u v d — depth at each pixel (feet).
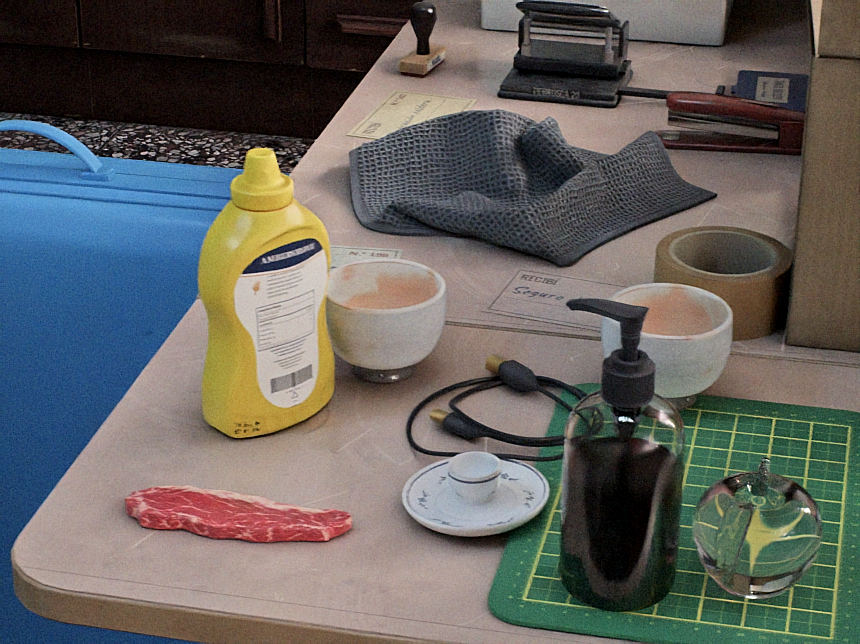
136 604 3.917
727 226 5.129
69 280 6.858
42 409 7.111
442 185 5.688
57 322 6.941
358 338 4.578
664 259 4.943
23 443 7.192
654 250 5.382
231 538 4.110
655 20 6.899
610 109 6.343
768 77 6.473
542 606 3.878
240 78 12.835
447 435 4.490
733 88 6.392
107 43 12.807
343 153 5.994
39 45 13.048
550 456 4.336
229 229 4.299
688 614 3.856
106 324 6.901
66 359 6.998
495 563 4.033
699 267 5.132
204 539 4.106
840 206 4.702
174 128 13.064
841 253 4.752
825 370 4.773
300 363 4.472
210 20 12.583
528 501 4.185
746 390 4.682
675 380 4.458
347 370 4.761
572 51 6.542
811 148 4.655
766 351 4.860
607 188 5.594
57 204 6.817
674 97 6.000
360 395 4.652
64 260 6.829
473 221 5.346
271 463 4.377
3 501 7.323
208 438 4.472
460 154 5.730
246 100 12.892
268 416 4.455
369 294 4.820
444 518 4.146
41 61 13.095
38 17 12.835
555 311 5.040
